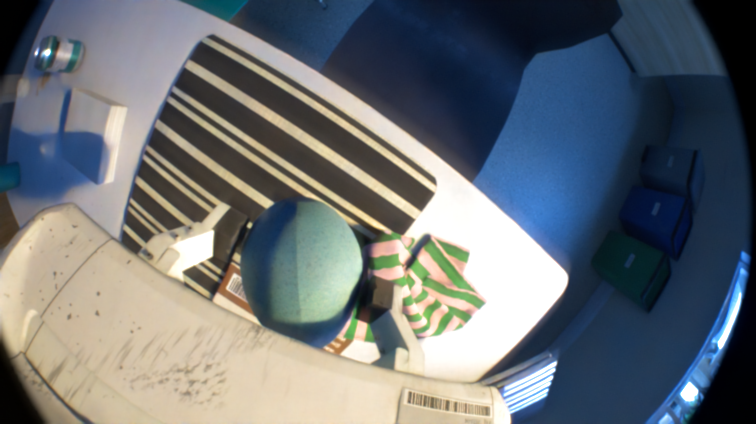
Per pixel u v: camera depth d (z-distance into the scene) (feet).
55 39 0.404
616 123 3.353
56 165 0.849
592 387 2.983
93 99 0.698
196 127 0.892
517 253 1.123
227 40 0.810
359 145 0.952
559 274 1.180
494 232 1.086
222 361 0.171
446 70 1.798
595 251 4.013
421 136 1.887
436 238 1.072
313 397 0.185
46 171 0.843
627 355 2.702
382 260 0.946
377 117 0.943
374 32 1.694
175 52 0.807
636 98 3.213
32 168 0.809
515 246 1.112
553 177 3.561
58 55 0.484
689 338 1.469
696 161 1.977
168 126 0.879
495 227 1.080
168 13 0.744
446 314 1.130
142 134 0.887
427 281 1.081
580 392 3.151
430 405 0.220
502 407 0.246
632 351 2.644
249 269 0.315
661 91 3.139
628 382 2.303
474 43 1.696
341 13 2.845
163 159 0.912
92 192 0.926
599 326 3.741
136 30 0.739
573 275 4.105
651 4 1.254
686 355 1.343
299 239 0.316
